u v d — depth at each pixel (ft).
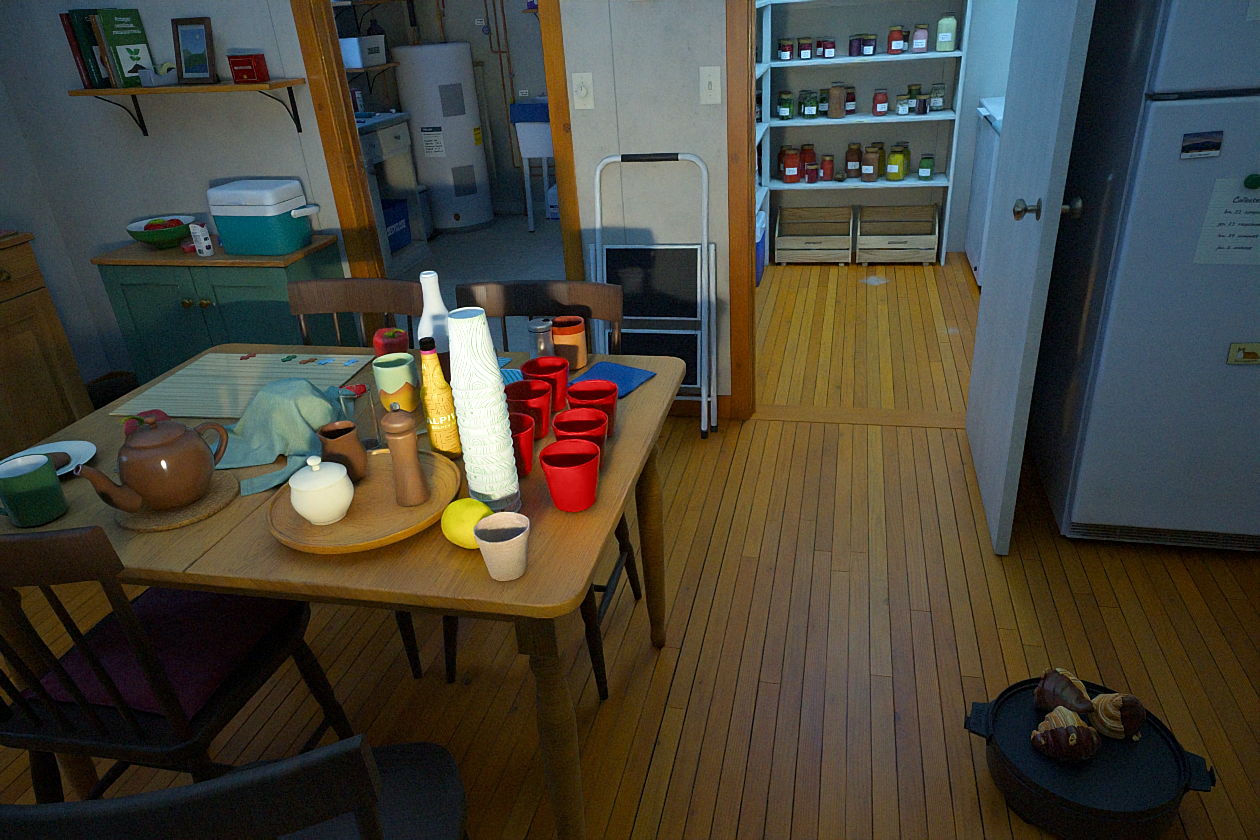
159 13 10.352
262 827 2.643
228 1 10.096
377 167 18.524
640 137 9.694
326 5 10.088
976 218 15.068
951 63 15.426
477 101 20.359
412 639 6.935
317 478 4.304
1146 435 7.295
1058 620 7.222
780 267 16.659
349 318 11.434
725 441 10.411
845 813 5.705
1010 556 8.036
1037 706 5.863
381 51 18.579
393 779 4.301
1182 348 6.926
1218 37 5.995
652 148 9.717
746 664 6.969
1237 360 6.863
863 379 11.767
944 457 9.739
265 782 2.554
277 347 7.120
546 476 4.483
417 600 4.027
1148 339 6.953
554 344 6.217
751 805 5.781
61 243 12.103
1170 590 7.484
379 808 4.153
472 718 6.637
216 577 4.263
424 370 4.927
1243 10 5.903
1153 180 6.454
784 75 16.118
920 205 16.581
